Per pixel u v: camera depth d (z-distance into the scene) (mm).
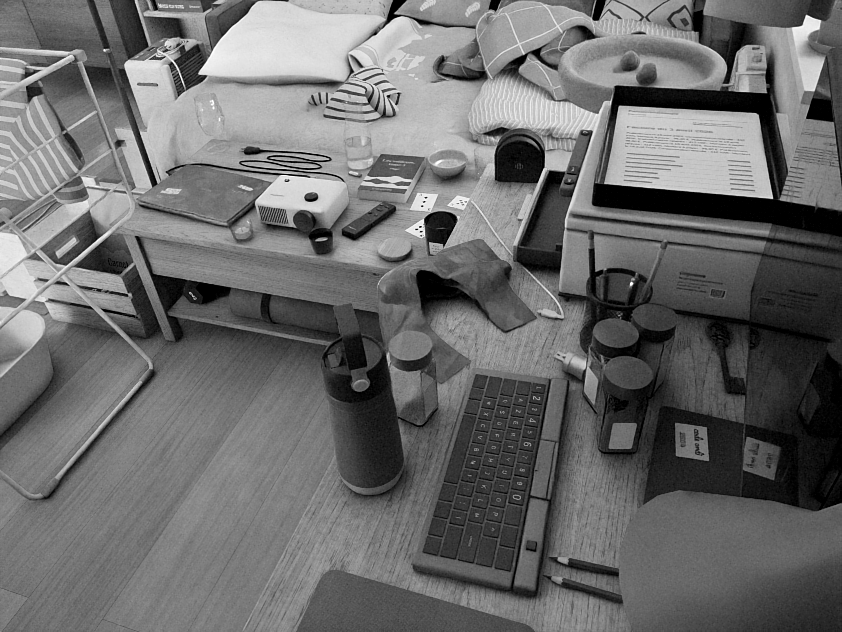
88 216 2305
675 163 979
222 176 1975
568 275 983
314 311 1872
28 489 1730
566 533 720
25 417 1922
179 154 2329
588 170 994
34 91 1450
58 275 1450
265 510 1640
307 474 1713
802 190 631
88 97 3710
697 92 1102
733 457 764
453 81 2424
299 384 1955
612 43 1491
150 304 2135
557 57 2223
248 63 2464
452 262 1057
